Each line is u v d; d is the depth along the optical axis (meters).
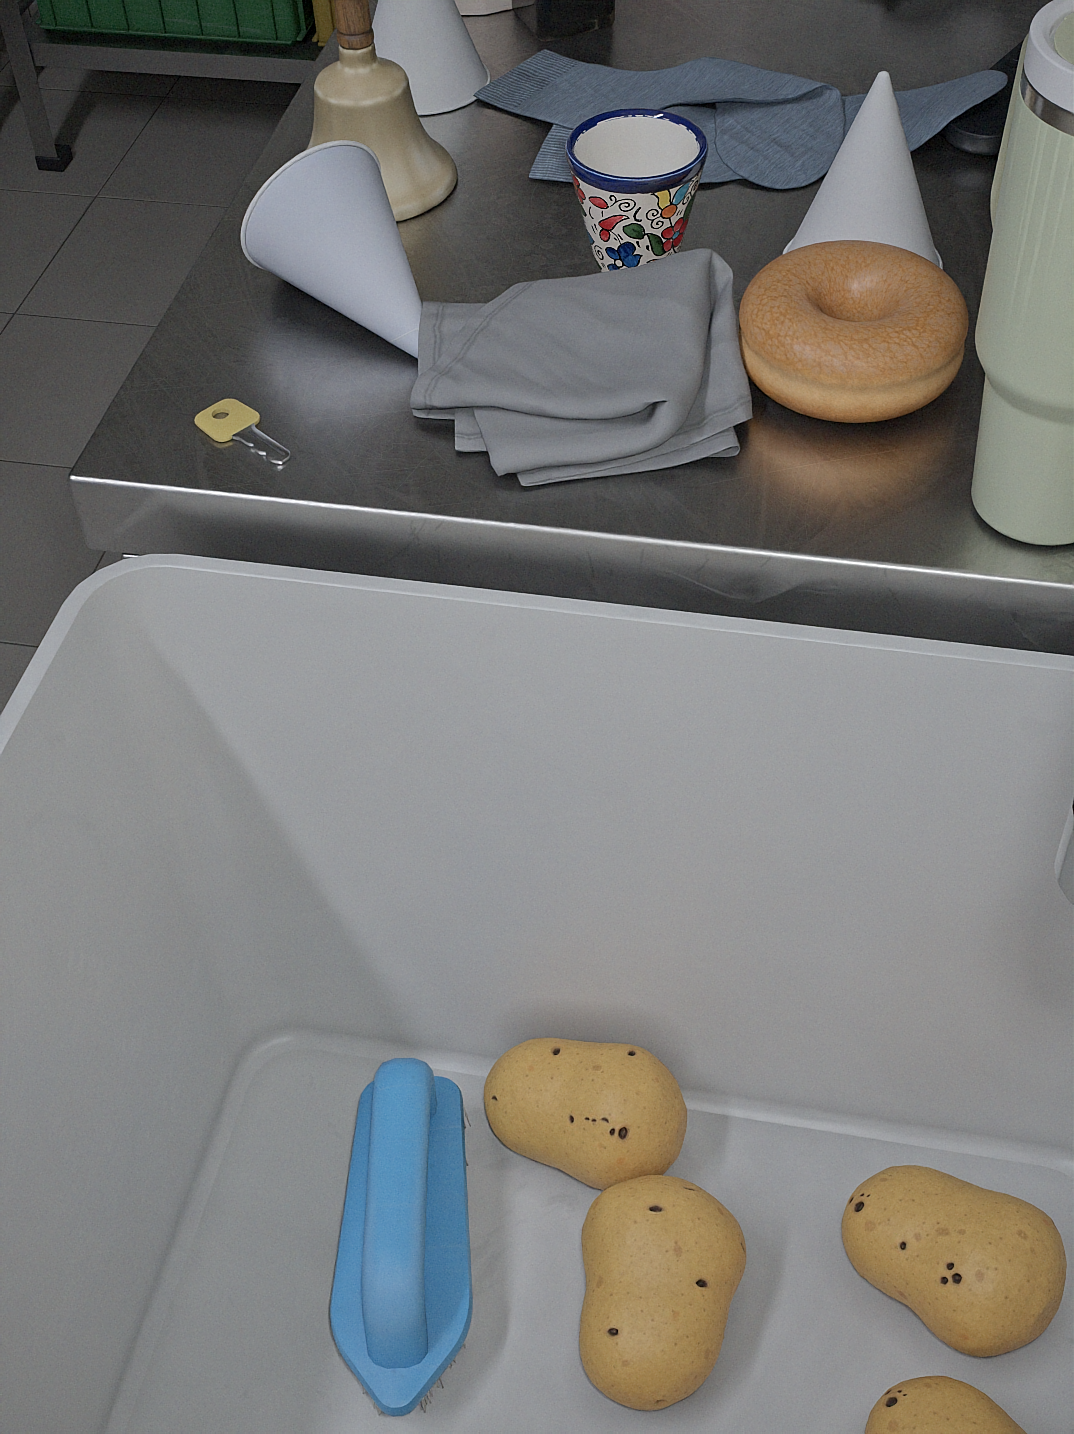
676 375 0.695
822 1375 0.779
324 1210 0.842
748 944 0.787
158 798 0.769
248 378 0.747
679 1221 0.759
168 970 0.798
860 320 0.729
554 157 0.858
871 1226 0.773
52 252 2.482
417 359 0.752
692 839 0.746
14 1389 0.684
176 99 2.774
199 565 0.697
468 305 0.757
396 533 0.692
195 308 0.785
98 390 2.255
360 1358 0.754
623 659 0.683
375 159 0.772
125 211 2.550
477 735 0.729
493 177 0.852
